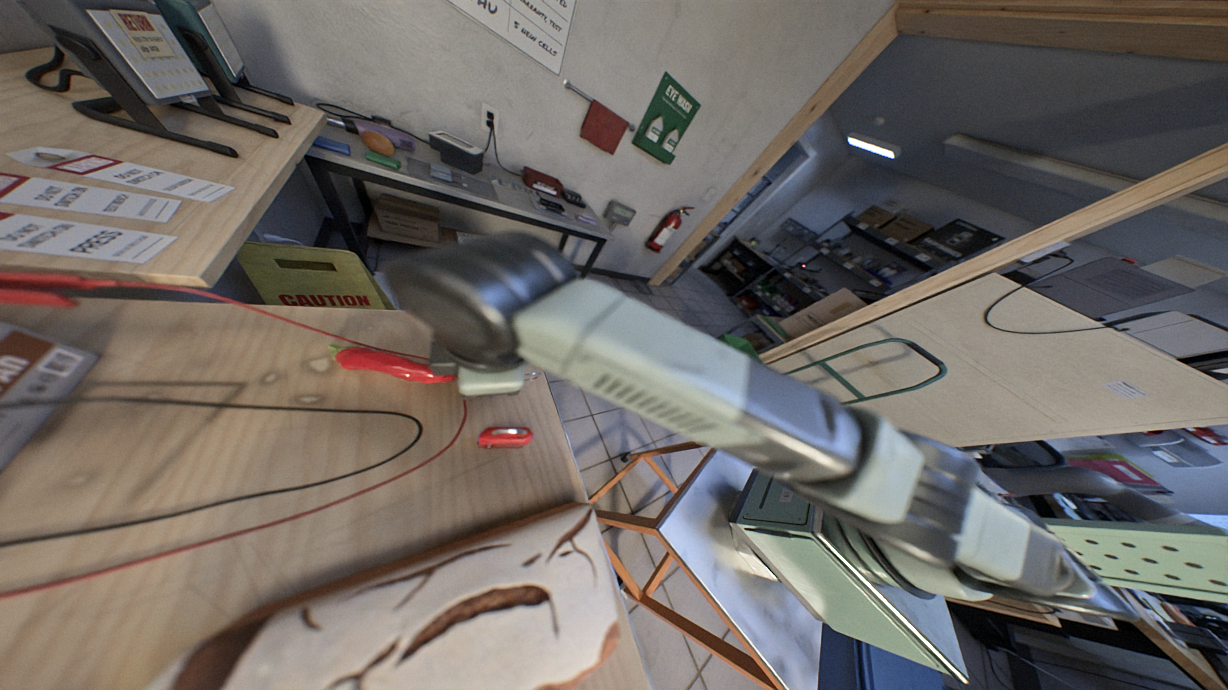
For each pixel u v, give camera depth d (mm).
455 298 95
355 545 195
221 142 417
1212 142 1009
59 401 120
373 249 1413
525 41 971
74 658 130
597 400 1389
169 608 148
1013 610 1093
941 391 1237
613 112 1240
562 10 931
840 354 1327
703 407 108
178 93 370
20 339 164
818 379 1650
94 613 139
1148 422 871
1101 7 849
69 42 286
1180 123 1014
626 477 1156
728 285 4518
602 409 1362
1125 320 977
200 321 246
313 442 223
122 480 170
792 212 3611
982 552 174
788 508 422
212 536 170
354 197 1266
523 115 1175
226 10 745
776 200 3393
